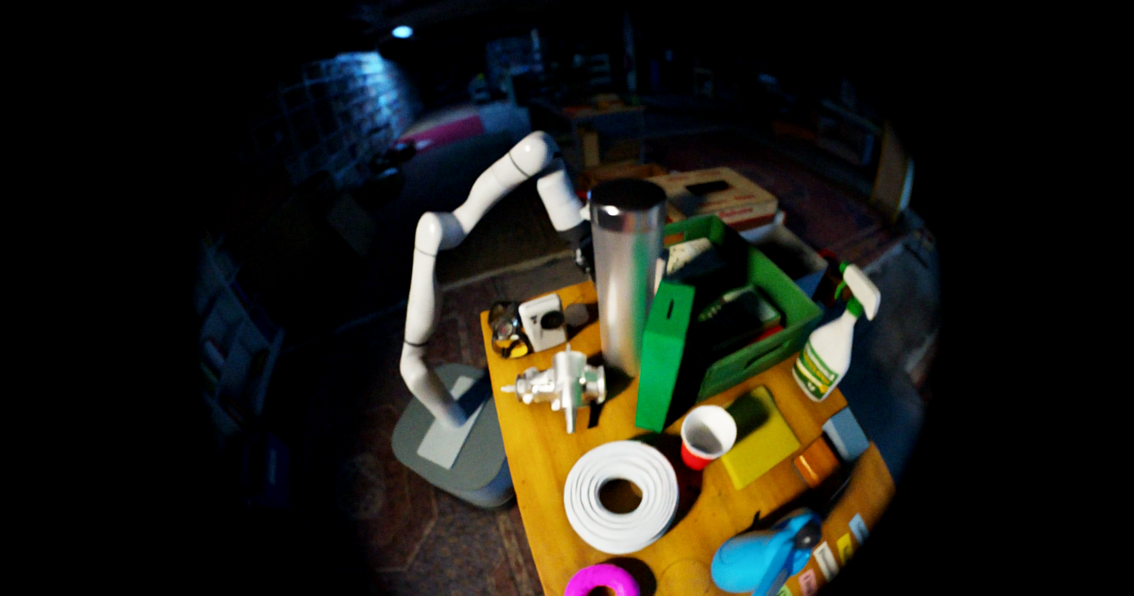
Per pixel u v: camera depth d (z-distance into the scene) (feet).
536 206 9.239
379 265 8.276
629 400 1.938
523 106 22.581
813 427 1.554
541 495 1.584
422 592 2.792
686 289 1.379
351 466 4.163
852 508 1.097
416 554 3.201
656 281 1.555
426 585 2.877
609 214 1.282
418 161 15.531
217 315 4.561
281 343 6.515
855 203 8.046
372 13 8.720
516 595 2.827
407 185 12.834
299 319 6.346
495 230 8.561
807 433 1.540
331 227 7.419
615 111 7.869
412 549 3.251
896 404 3.409
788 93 16.199
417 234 2.397
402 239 9.126
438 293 2.607
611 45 36.859
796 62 19.013
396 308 6.784
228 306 4.721
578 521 1.309
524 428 1.889
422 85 39.823
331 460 4.226
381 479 4.017
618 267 1.460
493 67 26.850
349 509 3.616
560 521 1.469
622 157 9.344
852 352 4.403
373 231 9.582
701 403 1.843
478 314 6.315
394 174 12.258
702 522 1.347
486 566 3.118
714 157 10.909
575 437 1.812
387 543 3.283
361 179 12.537
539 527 1.455
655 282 1.562
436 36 25.176
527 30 44.939
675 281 2.244
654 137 13.050
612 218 1.288
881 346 4.292
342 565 2.897
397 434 3.525
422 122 27.104
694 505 1.423
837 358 1.424
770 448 1.529
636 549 1.267
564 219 2.195
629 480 1.586
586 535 1.263
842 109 11.758
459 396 3.820
